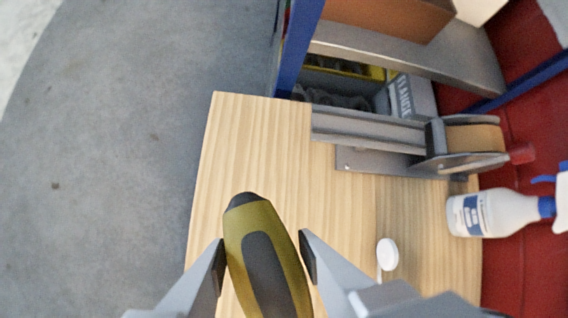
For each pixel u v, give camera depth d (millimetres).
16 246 976
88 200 1140
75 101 1296
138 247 1110
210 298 79
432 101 616
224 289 339
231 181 392
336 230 387
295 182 404
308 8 274
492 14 381
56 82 1316
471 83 367
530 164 327
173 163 1267
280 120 435
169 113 1349
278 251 100
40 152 1168
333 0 316
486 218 319
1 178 1071
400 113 670
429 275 378
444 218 416
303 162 416
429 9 296
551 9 261
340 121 350
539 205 235
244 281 94
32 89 1276
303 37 326
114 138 1263
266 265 95
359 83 749
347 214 397
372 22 345
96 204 1141
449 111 578
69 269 1008
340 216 395
